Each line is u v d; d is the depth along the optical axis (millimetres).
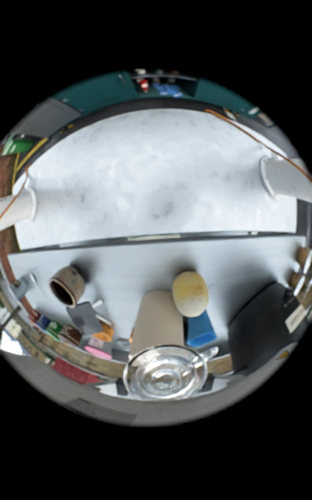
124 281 277
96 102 367
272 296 181
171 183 210
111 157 199
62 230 274
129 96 382
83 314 269
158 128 163
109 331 351
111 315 337
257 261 218
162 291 267
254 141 114
